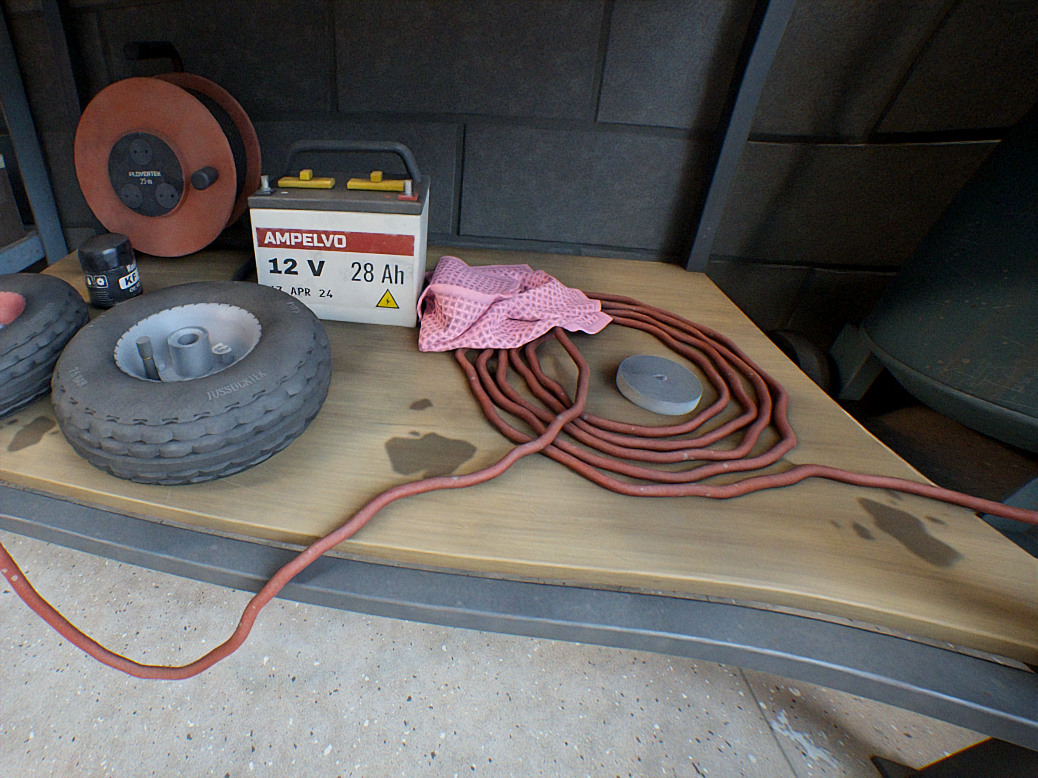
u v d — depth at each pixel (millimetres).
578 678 417
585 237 789
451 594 322
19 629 462
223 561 347
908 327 527
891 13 567
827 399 452
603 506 357
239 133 688
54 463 407
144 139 614
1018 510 330
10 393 435
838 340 652
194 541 362
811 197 681
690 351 519
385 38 700
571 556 322
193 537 366
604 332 577
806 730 382
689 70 636
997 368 463
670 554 317
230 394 368
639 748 370
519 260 768
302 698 412
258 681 425
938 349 499
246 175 724
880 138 633
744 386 475
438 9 666
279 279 601
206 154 620
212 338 501
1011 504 490
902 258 697
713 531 330
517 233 809
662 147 694
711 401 457
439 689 416
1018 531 505
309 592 332
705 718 386
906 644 282
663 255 778
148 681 423
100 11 754
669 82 649
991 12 557
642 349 542
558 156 735
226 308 503
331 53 729
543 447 398
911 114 611
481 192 788
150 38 759
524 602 313
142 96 596
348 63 728
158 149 617
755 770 360
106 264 621
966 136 618
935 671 272
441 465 404
